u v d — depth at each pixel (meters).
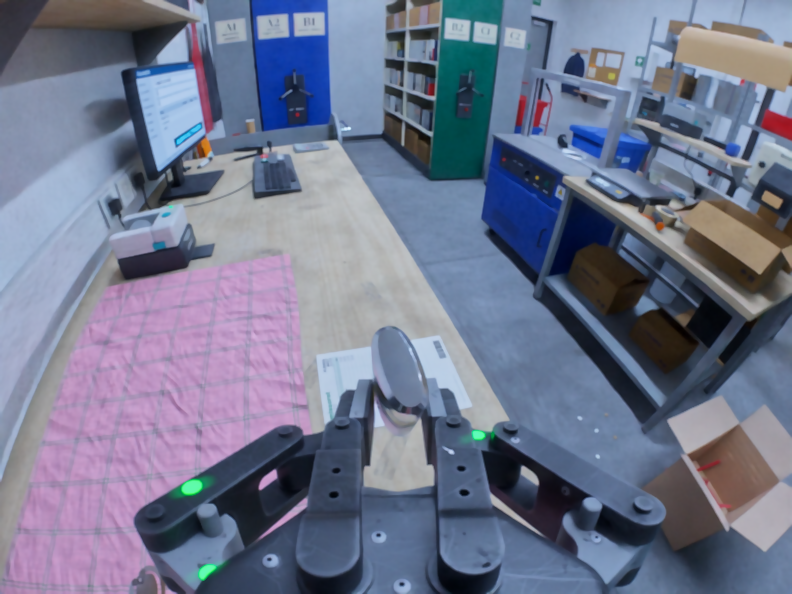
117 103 0.828
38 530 0.271
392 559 0.060
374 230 0.869
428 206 3.093
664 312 1.543
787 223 1.014
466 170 3.629
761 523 0.668
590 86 1.600
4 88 0.361
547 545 0.060
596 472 0.079
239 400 0.472
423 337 0.588
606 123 4.412
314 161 1.310
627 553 0.059
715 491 1.078
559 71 4.981
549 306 2.058
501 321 1.943
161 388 0.474
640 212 1.328
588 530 0.068
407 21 3.241
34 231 0.484
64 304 0.570
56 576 0.238
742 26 1.299
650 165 1.711
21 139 0.430
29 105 0.439
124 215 0.894
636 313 1.753
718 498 1.050
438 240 2.620
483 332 1.872
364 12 3.791
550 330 1.893
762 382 1.529
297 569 0.056
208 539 0.067
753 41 0.825
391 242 0.825
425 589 0.052
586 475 0.079
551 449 0.092
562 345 1.803
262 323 0.598
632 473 1.209
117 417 0.424
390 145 4.705
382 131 4.955
